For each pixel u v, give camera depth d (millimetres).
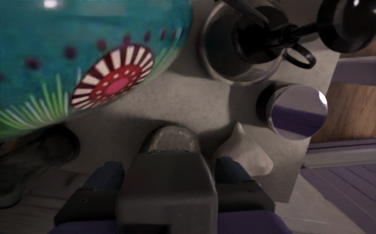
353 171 993
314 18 168
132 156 268
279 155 275
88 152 265
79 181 338
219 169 155
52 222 254
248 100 257
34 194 295
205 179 71
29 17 55
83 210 89
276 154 275
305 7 181
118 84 95
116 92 103
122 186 68
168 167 80
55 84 70
